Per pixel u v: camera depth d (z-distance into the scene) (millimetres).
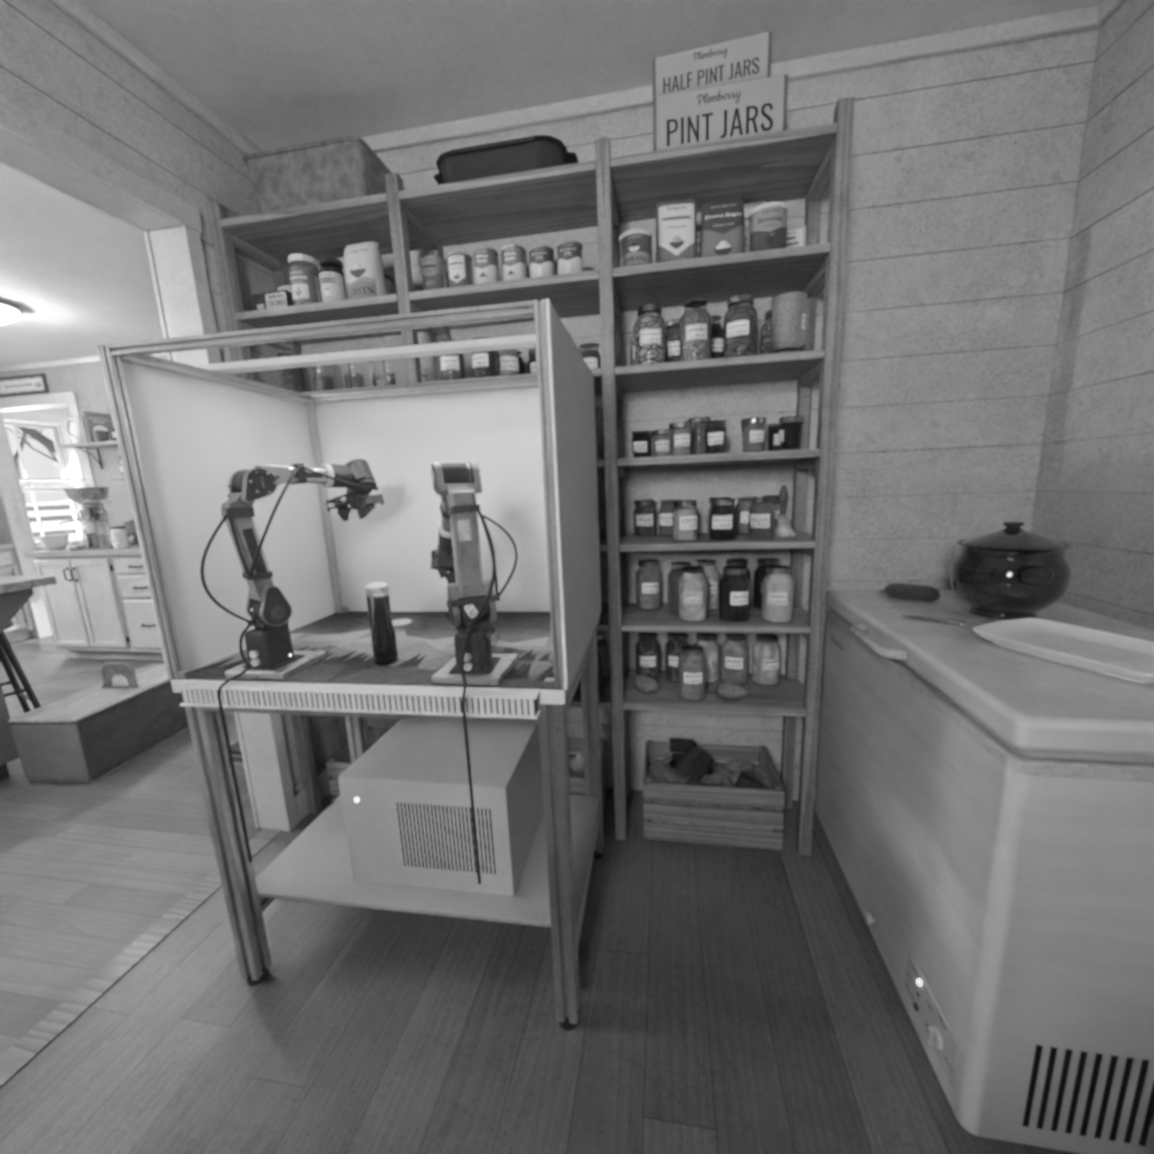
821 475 1389
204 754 1148
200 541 1174
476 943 1358
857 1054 1062
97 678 3559
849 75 1438
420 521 1569
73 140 1174
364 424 1535
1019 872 788
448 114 1598
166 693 2587
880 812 1239
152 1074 1078
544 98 1548
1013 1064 856
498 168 1397
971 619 1248
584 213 1548
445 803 1196
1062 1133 866
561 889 1071
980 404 1544
